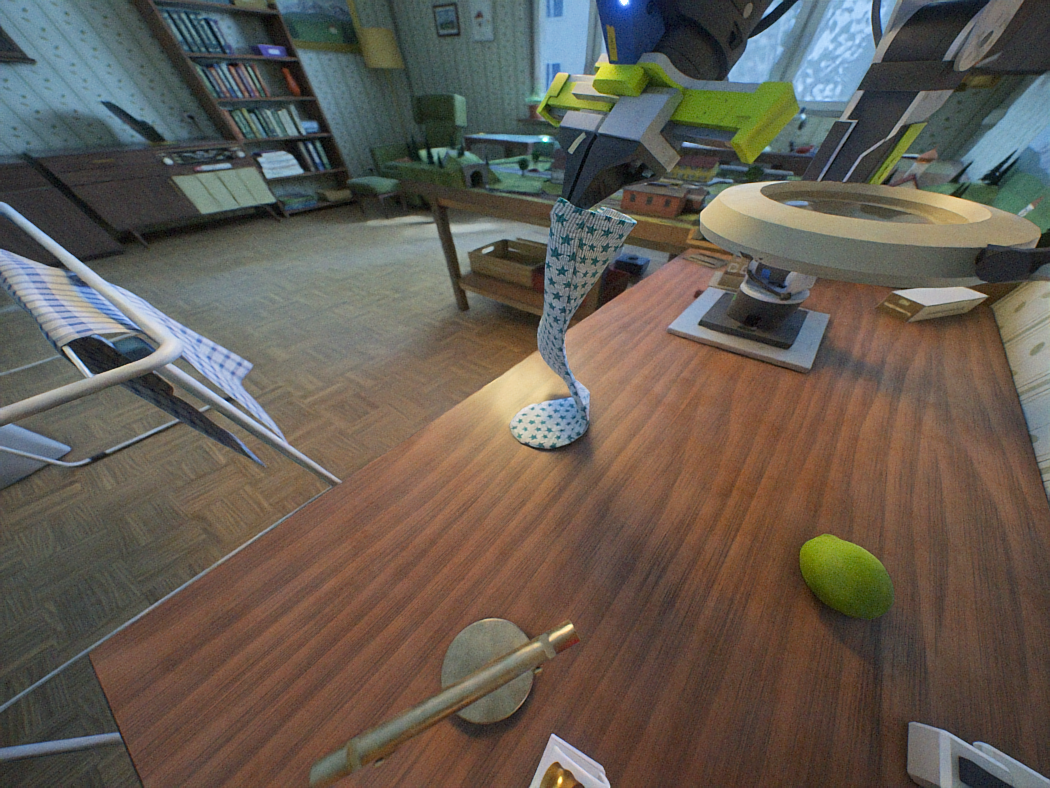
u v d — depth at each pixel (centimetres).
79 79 221.8
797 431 42.5
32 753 43.3
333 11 290.5
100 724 68.5
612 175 22.9
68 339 32.8
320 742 22.3
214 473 112.6
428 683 24.5
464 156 123.2
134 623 27.2
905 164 162.7
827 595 26.2
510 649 25.4
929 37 28.5
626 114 20.1
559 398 46.9
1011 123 139.5
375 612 27.8
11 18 195.9
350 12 298.1
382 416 132.2
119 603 84.4
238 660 25.5
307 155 312.5
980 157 147.6
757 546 31.9
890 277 19.4
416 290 213.1
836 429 42.8
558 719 23.1
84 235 234.2
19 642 78.5
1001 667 25.3
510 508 34.7
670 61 18.1
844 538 32.5
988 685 24.5
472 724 23.0
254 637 26.5
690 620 27.5
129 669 25.1
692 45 18.2
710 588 29.2
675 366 52.3
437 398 139.9
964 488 36.6
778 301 51.2
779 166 245.7
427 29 314.1
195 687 24.3
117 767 64.2
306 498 105.9
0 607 83.7
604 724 23.0
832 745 22.3
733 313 57.4
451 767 21.5
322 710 23.4
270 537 32.4
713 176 128.5
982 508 34.8
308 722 23.0
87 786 62.4
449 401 138.6
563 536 32.5
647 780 21.1
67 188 224.4
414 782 21.0
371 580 29.6
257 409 53.5
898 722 23.1
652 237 96.6
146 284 218.2
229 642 26.3
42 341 169.8
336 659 25.5
